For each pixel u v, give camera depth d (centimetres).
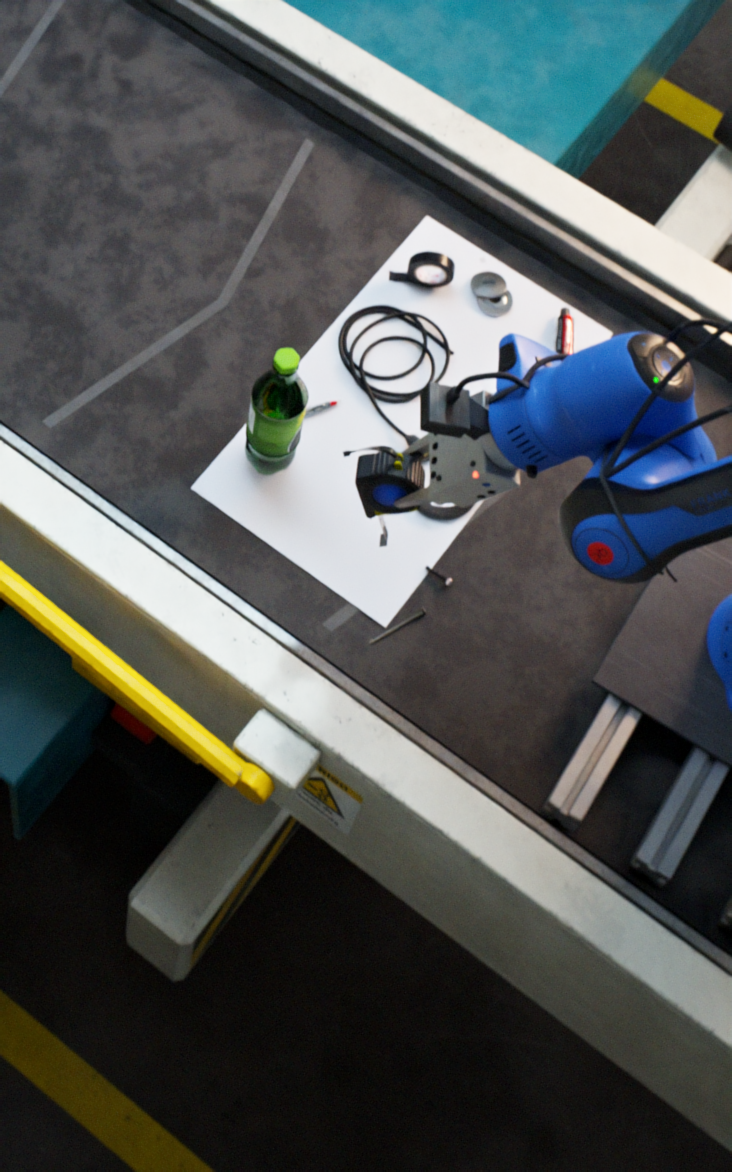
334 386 226.0
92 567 207.8
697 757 199.7
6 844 293.1
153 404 224.3
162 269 234.0
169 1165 270.2
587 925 189.4
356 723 199.5
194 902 239.4
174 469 220.0
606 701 202.7
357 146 247.0
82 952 285.1
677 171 361.6
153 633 209.0
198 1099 274.9
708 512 156.4
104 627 218.5
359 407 224.6
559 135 277.2
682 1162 272.1
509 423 172.7
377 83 242.9
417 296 232.7
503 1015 281.9
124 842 293.7
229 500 218.0
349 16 287.7
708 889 196.8
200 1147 271.6
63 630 203.4
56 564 214.0
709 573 209.9
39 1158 270.3
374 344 228.5
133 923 246.2
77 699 232.6
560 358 173.7
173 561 209.7
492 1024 281.2
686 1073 196.6
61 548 209.1
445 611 211.8
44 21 253.5
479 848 193.1
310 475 219.9
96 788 297.9
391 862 210.6
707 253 291.7
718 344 227.3
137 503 217.6
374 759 197.5
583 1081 277.4
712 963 190.3
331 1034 279.9
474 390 226.2
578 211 233.6
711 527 157.2
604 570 163.4
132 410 223.8
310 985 283.4
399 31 286.4
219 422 223.3
